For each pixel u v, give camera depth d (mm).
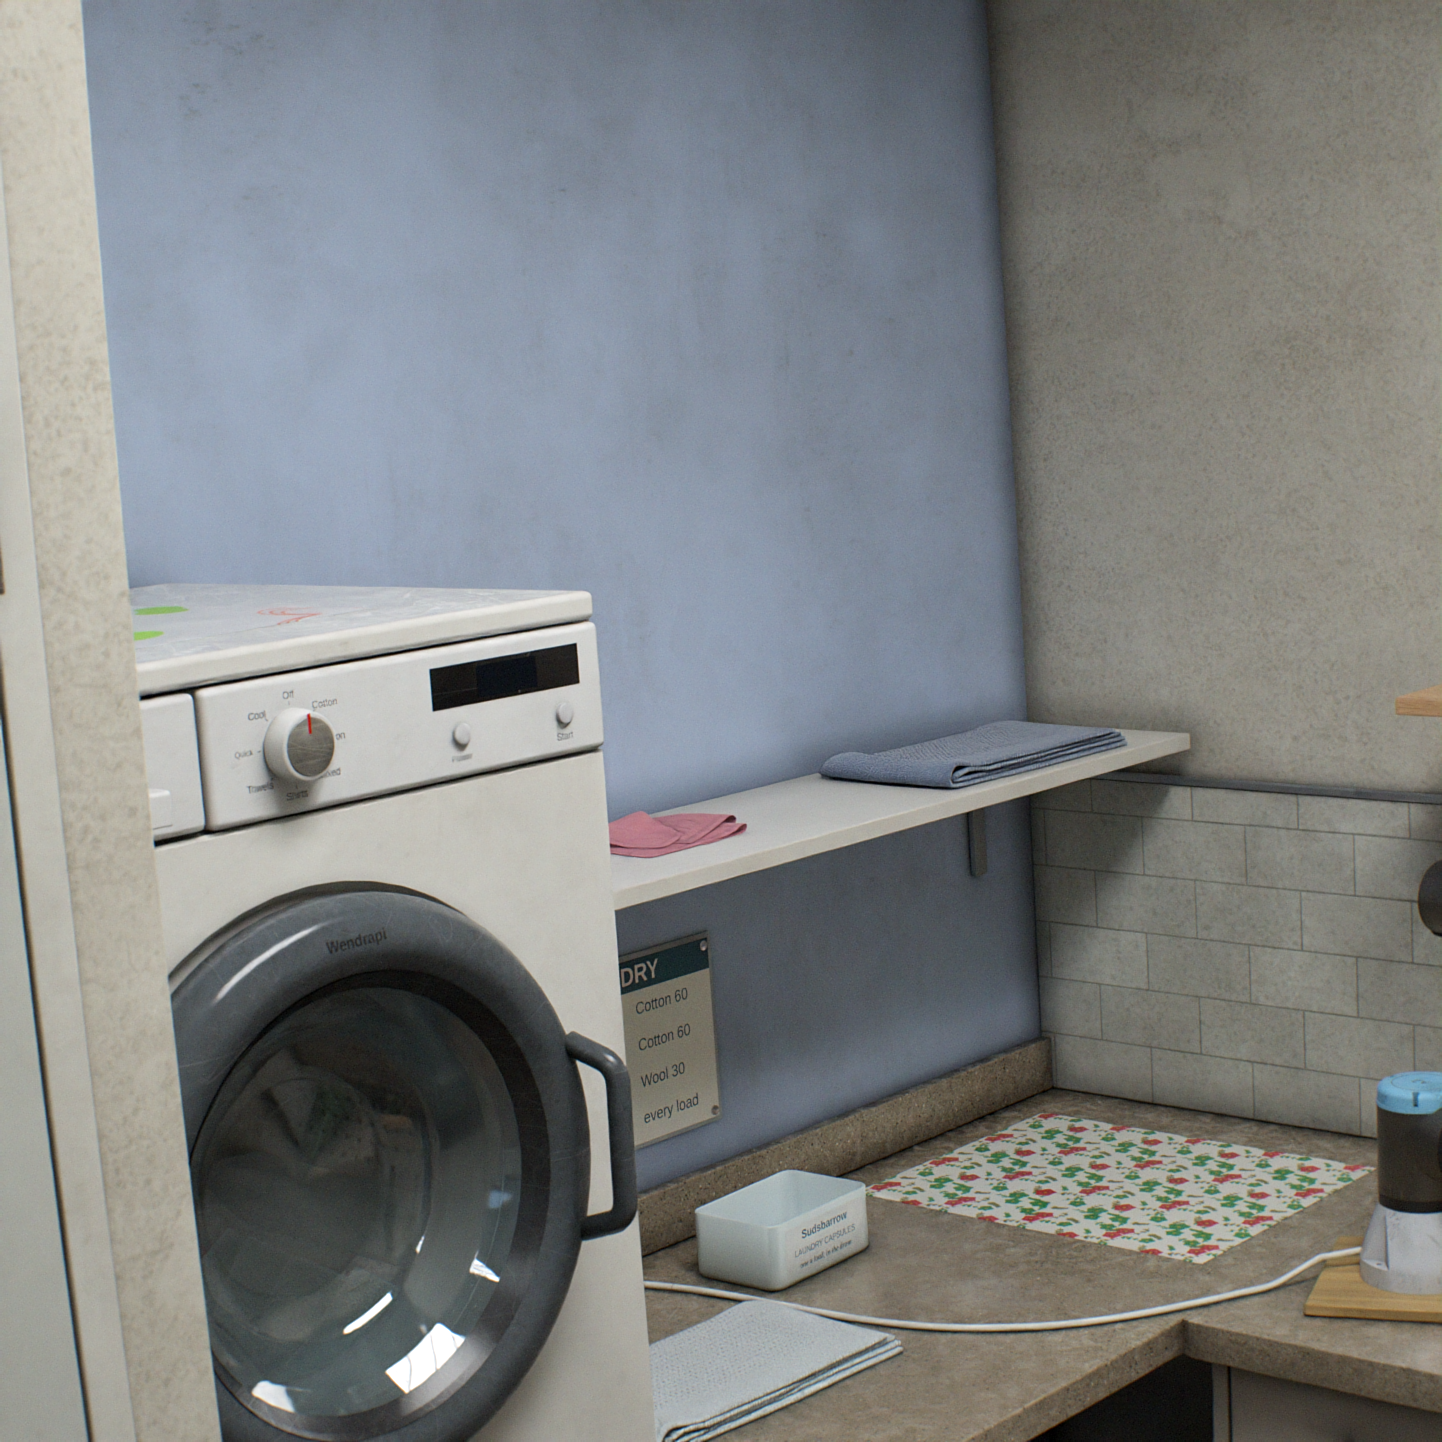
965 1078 3396
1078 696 3425
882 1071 3307
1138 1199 3063
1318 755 3198
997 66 3358
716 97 3009
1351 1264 2761
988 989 3454
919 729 3325
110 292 2441
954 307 3336
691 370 3002
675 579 3000
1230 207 3164
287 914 1865
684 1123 3047
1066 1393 2545
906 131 3253
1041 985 3526
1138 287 3269
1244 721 3262
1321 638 3171
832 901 3222
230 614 2102
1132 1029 3437
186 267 2501
